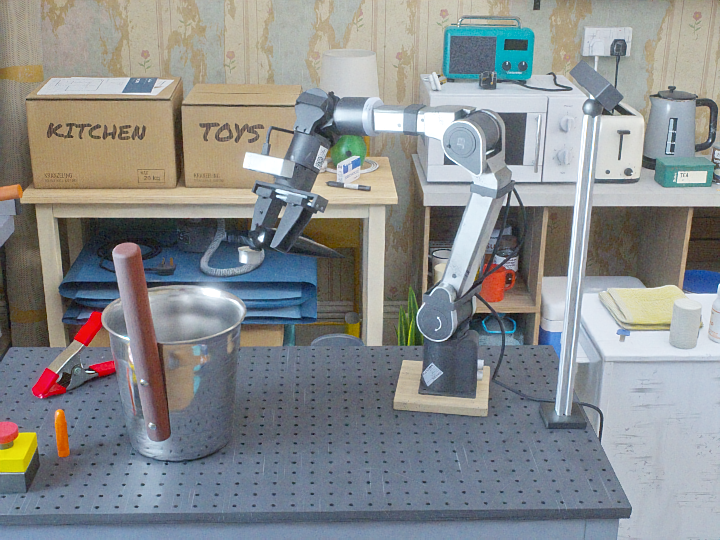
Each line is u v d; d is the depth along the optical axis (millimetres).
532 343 3157
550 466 1452
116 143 2801
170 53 3215
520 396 1642
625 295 1931
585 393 1862
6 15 2988
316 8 3181
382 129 1529
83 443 1492
